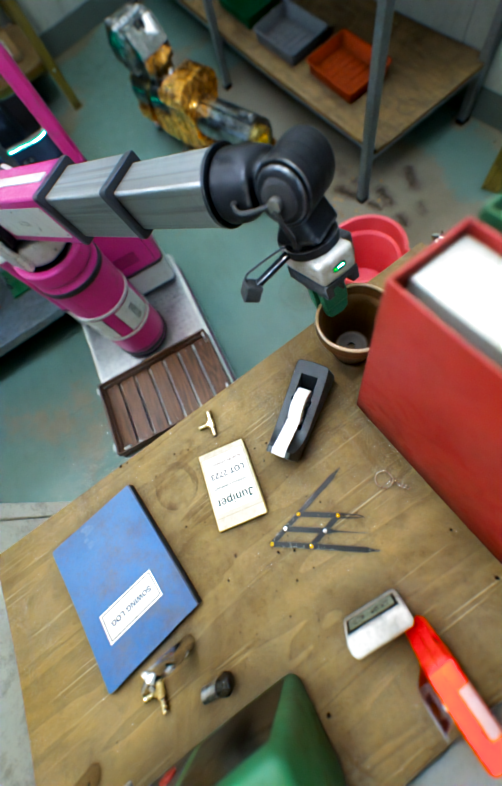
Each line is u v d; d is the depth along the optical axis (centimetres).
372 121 143.5
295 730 34.2
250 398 56.9
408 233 167.0
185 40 259.4
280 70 189.3
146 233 56.2
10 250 89.6
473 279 22.9
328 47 180.2
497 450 25.4
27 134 218.4
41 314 171.7
